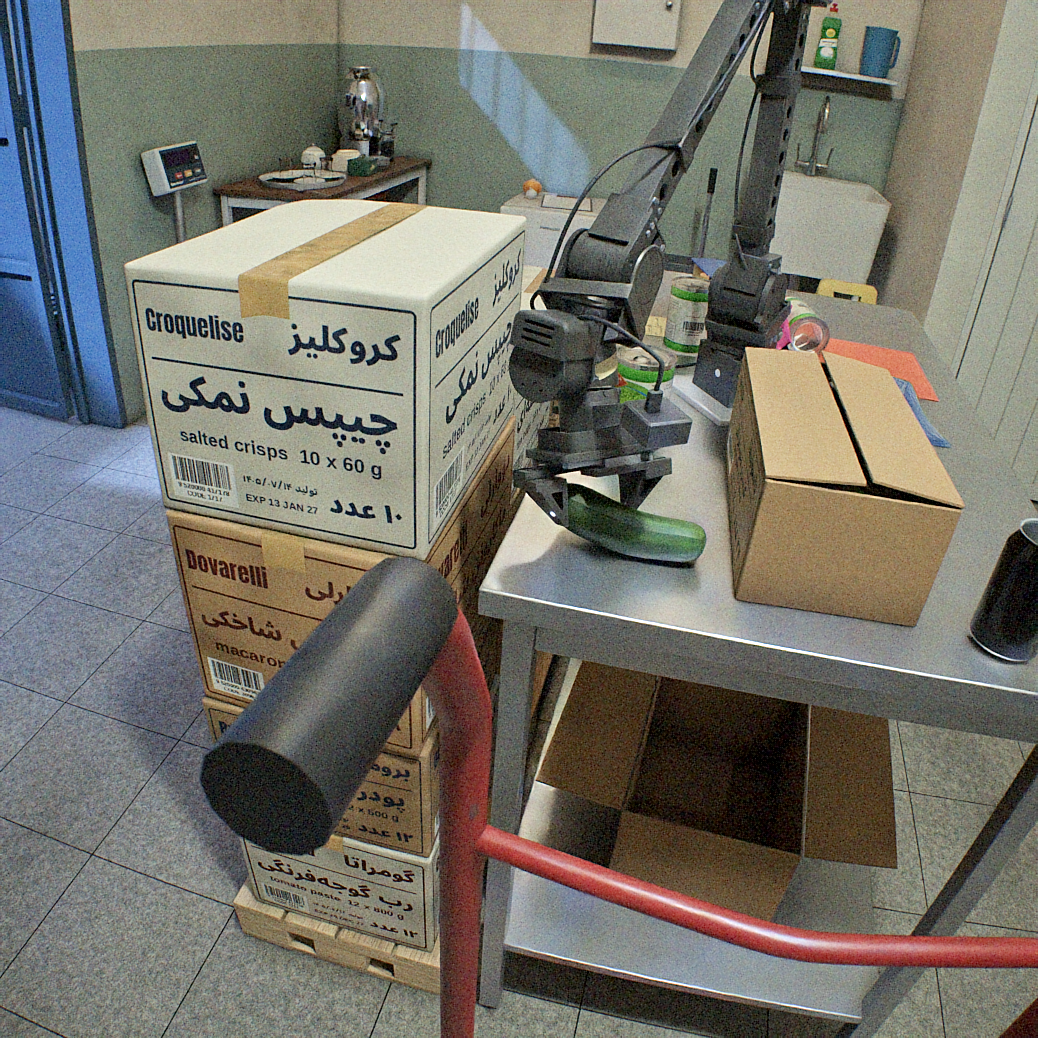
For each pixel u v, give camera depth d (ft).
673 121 2.294
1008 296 7.836
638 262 2.147
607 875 1.243
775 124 2.859
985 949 1.136
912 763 5.372
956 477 3.132
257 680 2.927
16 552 6.682
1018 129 7.029
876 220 9.619
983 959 1.130
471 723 1.101
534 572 2.379
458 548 2.900
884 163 10.937
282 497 2.486
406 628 0.680
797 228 9.930
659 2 10.167
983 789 5.172
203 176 8.679
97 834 4.400
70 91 6.906
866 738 3.681
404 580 0.731
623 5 10.290
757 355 2.912
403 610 0.691
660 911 1.206
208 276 2.157
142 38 7.665
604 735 3.659
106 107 7.435
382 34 11.625
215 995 3.676
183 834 4.486
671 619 2.232
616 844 3.439
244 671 2.921
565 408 2.369
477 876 1.354
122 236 8.158
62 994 3.549
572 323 2.105
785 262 10.209
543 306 4.197
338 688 0.580
